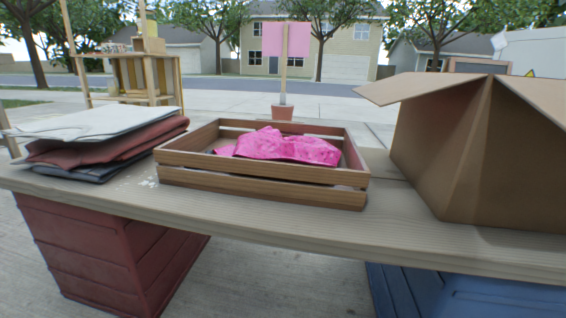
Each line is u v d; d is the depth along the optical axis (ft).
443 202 1.110
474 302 1.034
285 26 6.106
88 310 1.855
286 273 2.378
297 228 1.071
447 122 1.144
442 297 1.082
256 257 2.580
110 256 1.505
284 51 6.347
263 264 2.486
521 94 0.721
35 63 20.148
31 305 1.841
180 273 2.160
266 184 1.255
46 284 2.048
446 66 5.628
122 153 1.495
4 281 2.030
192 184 1.367
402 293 1.509
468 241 0.985
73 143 1.563
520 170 0.957
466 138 0.981
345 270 2.426
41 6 18.948
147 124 1.839
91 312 1.842
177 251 2.070
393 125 9.513
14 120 8.360
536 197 0.982
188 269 2.319
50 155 1.473
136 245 1.530
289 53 6.401
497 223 1.066
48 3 19.086
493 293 0.994
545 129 0.878
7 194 3.473
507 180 0.985
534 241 0.977
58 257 1.685
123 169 1.591
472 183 1.024
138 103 8.455
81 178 1.344
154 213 1.177
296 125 2.084
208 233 1.145
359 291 2.175
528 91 0.734
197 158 1.288
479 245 0.959
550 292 0.932
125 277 1.561
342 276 2.350
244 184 1.285
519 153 0.934
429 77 1.220
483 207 1.053
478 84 0.925
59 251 1.646
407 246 0.960
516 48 6.024
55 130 1.449
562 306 0.934
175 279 2.074
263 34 6.354
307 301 2.071
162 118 1.899
